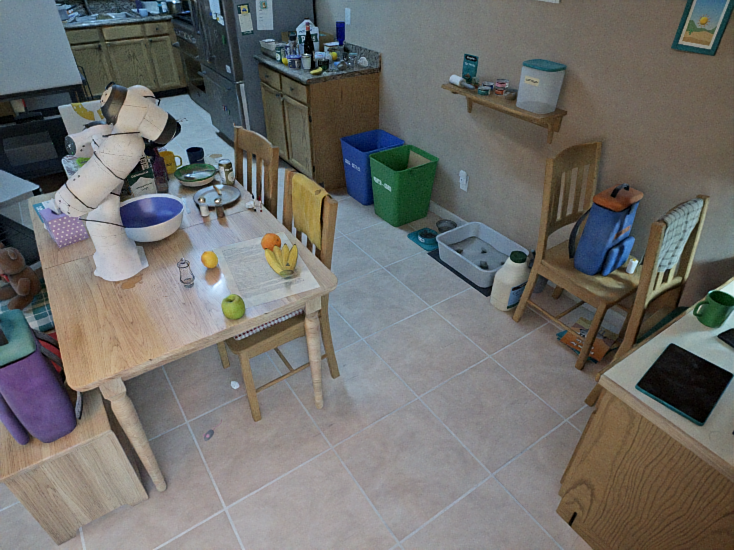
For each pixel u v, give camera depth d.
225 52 3.918
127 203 1.990
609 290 2.155
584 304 2.757
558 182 2.238
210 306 1.613
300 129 3.709
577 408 2.191
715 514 1.239
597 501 1.595
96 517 1.735
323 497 1.850
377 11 3.420
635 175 2.264
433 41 3.063
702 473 1.231
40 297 1.999
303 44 3.684
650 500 1.404
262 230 2.009
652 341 1.470
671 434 1.232
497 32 2.636
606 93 2.246
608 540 1.614
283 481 1.903
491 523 1.771
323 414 2.162
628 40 2.085
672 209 1.737
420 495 1.858
